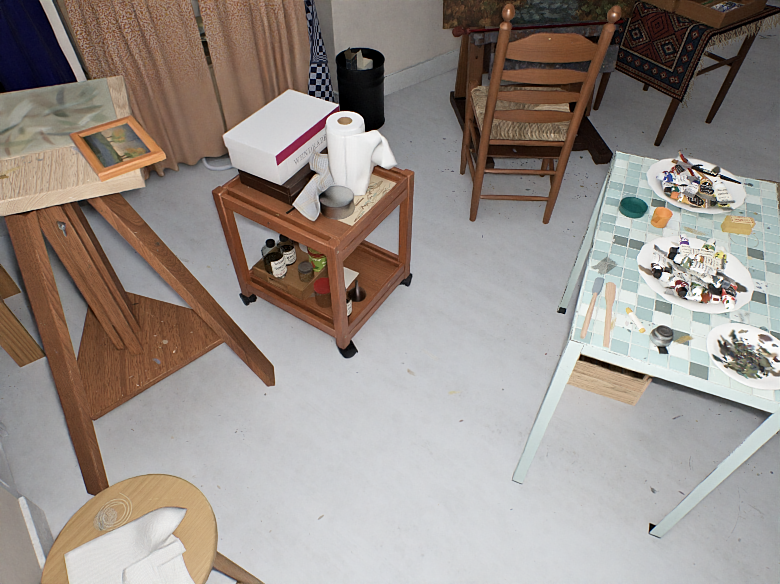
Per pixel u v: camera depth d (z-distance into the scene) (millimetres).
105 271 1374
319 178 1684
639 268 1236
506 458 1694
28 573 1292
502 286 2184
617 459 1696
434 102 3160
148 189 2591
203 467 1669
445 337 2009
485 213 2491
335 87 2993
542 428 1391
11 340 1827
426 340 1999
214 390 1851
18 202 991
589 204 2538
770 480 1658
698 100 3180
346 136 1564
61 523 1559
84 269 1319
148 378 1530
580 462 1688
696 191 1401
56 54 2028
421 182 2646
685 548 1524
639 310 1184
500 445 1723
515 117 2035
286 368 1913
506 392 1853
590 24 2592
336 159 1629
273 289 1974
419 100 3175
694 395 1852
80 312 2080
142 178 1048
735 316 1175
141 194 2565
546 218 2418
